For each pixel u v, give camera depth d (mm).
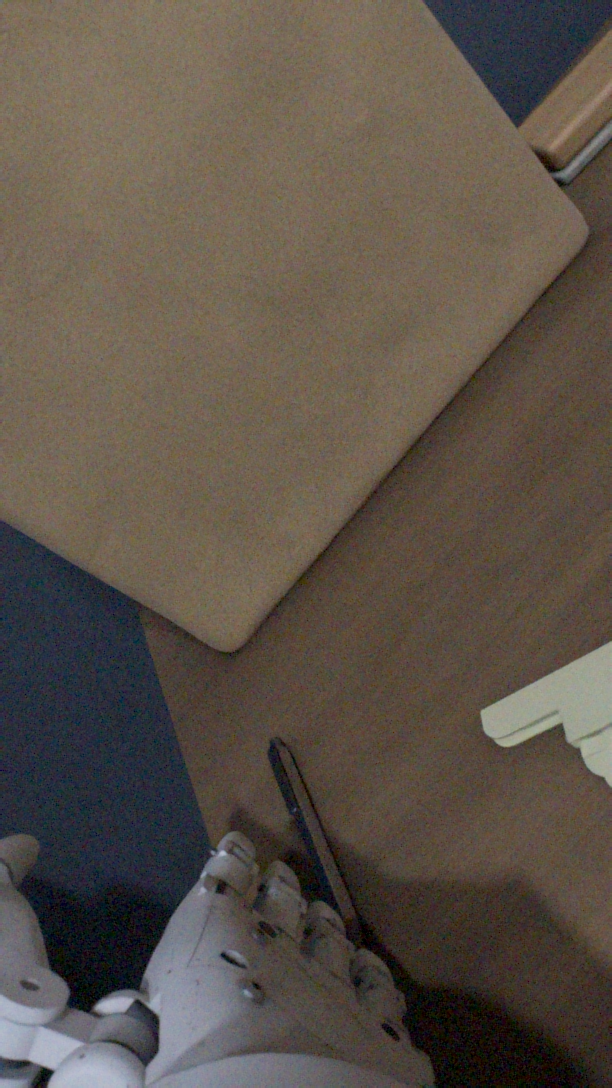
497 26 594
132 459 405
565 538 347
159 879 849
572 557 338
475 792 312
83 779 760
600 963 246
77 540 415
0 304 355
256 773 413
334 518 464
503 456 404
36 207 340
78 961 861
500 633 345
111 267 359
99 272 359
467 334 443
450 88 380
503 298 441
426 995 281
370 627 409
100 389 383
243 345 394
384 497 460
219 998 150
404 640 386
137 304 370
